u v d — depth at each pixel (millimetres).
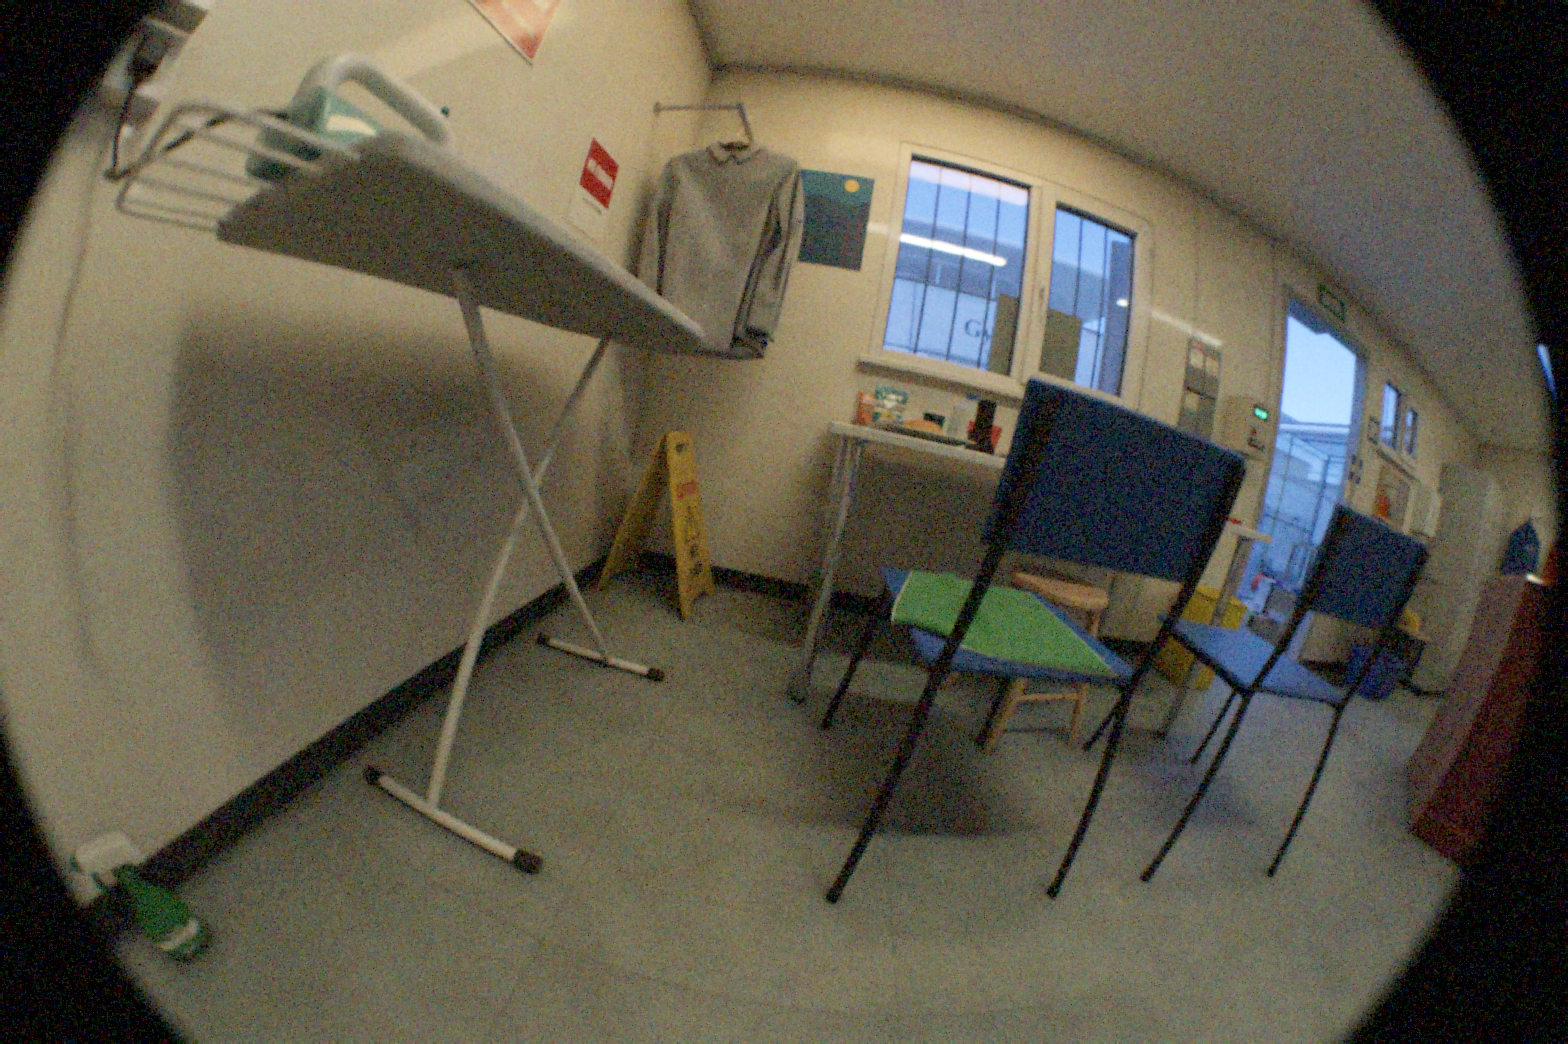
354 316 497
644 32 887
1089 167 1301
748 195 1214
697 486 1656
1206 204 1211
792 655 1376
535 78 637
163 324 204
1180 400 1434
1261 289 1233
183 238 190
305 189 177
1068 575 1139
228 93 148
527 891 470
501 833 556
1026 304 1484
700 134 1506
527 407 1043
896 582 838
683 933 470
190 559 290
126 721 164
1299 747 834
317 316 431
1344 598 389
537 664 1053
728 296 1275
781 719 1047
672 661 1220
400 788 537
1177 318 1368
